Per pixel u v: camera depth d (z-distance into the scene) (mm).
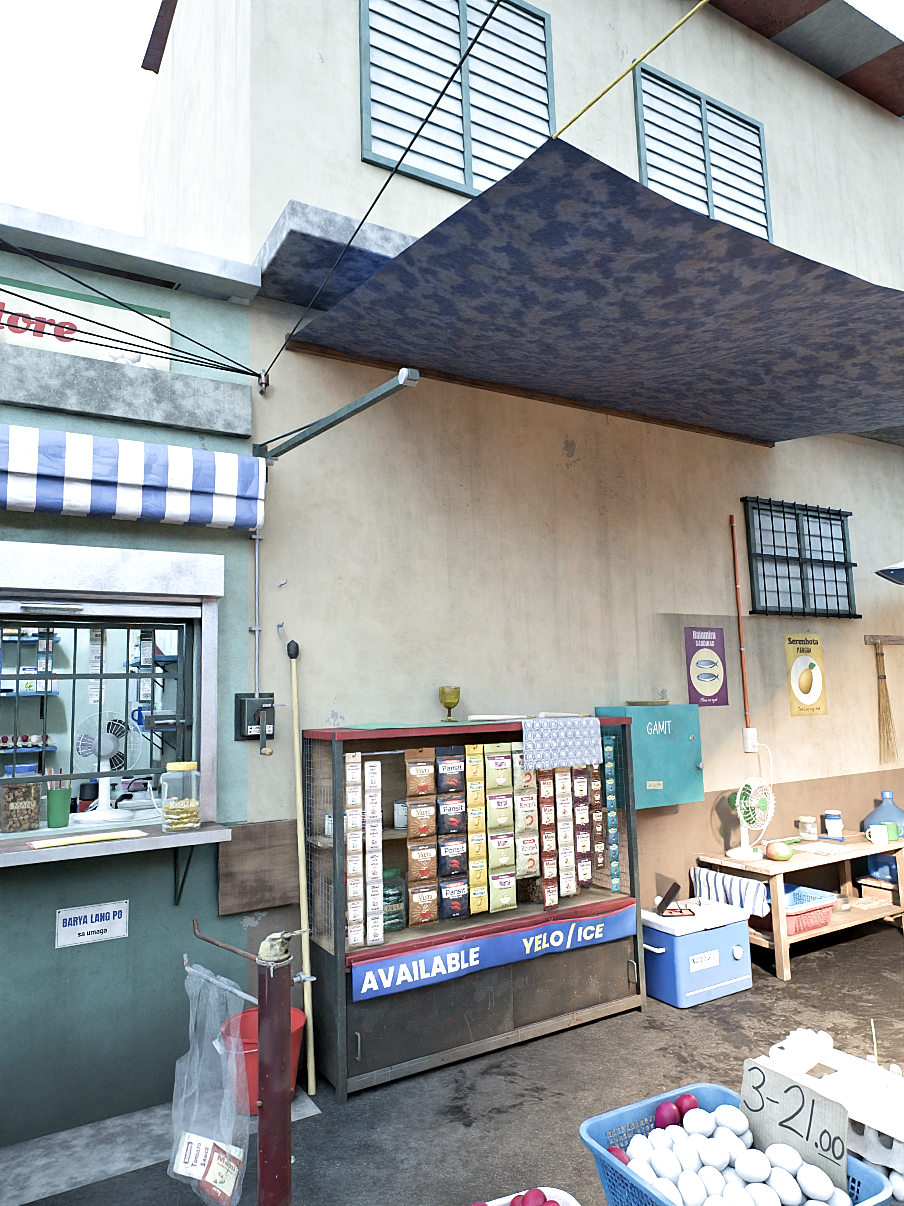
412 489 3418
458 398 3599
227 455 2826
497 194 1906
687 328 2487
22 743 4238
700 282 2177
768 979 3608
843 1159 1290
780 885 3645
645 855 3827
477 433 3629
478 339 2728
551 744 3181
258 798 2923
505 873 3065
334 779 2733
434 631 3387
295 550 3114
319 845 2853
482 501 3596
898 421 3545
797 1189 1249
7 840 2478
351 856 2761
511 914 3131
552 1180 2164
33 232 2612
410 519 3395
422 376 3505
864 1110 1338
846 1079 1432
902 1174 1255
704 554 4296
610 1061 2852
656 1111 1467
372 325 2830
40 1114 2464
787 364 3024
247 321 3130
